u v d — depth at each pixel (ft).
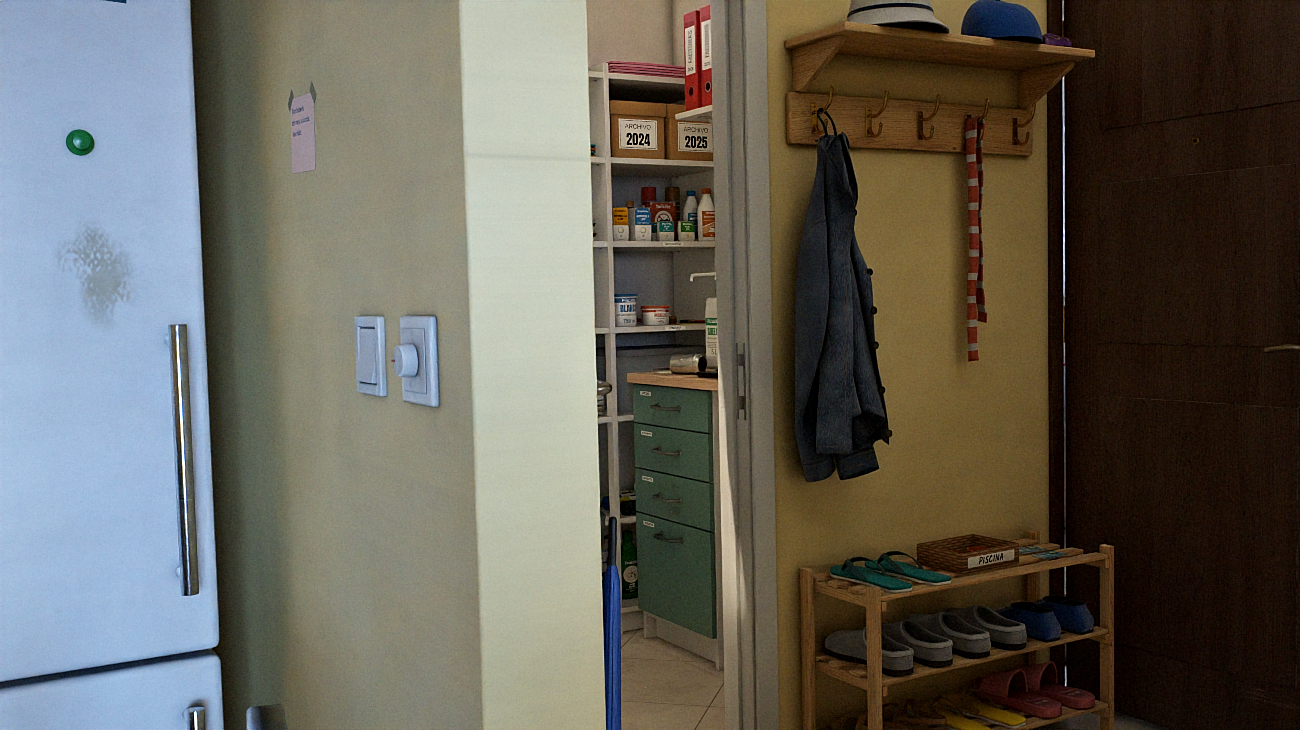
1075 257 10.913
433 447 3.769
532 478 3.576
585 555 3.674
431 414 3.769
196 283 5.211
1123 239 10.476
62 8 4.912
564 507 3.632
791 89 9.438
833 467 9.530
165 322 5.154
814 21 9.522
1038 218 10.840
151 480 5.151
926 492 10.303
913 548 10.255
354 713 4.656
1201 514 9.993
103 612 5.078
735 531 9.528
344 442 4.586
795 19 9.430
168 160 5.134
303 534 5.174
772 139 9.367
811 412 9.412
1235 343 9.666
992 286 10.592
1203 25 9.752
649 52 15.195
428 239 3.713
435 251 3.667
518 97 3.506
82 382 5.003
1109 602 10.131
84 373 5.006
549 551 3.613
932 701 9.887
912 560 10.063
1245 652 9.733
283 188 5.165
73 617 5.021
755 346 9.318
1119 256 10.518
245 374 5.973
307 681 5.244
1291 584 9.385
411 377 3.789
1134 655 10.614
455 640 3.691
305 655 5.250
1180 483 10.140
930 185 10.189
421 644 3.958
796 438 9.362
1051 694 10.231
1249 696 9.734
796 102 9.393
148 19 5.074
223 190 6.190
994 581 10.746
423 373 3.721
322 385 4.804
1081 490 10.991
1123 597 10.666
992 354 10.624
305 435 5.064
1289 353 9.312
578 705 3.683
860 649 9.339
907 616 10.252
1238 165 9.577
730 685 9.760
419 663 3.984
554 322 3.592
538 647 3.608
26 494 4.917
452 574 3.684
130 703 5.145
